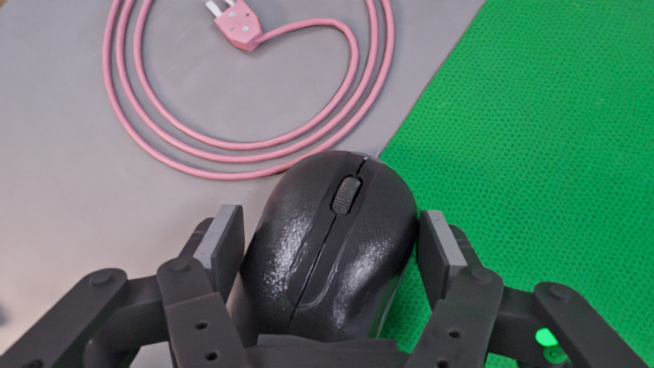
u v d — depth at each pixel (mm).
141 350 173
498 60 184
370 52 189
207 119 193
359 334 136
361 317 136
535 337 106
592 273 161
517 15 187
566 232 165
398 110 184
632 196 164
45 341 88
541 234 166
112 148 195
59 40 211
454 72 184
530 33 185
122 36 205
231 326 87
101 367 106
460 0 193
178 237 182
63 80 206
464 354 81
